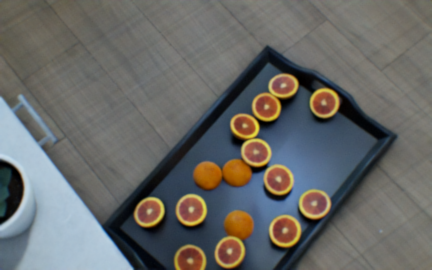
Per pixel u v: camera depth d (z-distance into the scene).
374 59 1.740
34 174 0.872
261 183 1.620
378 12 1.788
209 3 1.823
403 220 1.587
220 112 1.685
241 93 1.708
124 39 1.796
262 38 1.777
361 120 1.651
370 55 1.744
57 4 1.844
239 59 1.758
